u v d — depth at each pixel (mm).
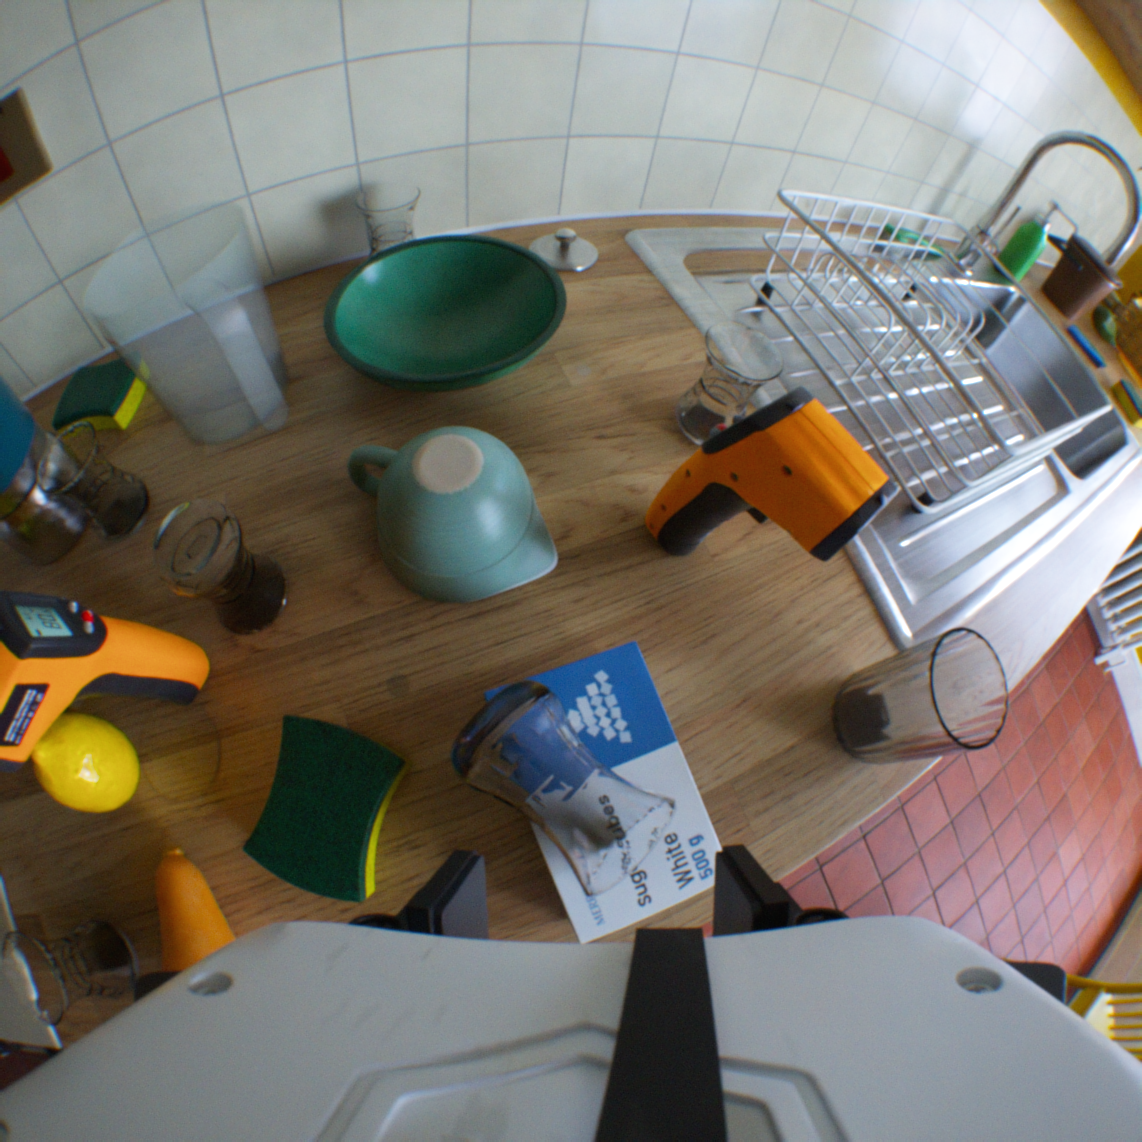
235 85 216
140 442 317
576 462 351
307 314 385
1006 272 404
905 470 401
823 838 269
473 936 102
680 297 437
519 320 374
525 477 289
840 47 320
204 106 217
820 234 328
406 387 310
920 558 365
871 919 50
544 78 319
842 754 291
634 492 347
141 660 196
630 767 233
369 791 229
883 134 446
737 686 302
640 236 477
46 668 133
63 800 162
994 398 483
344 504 318
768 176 492
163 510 298
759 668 308
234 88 218
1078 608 371
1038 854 1107
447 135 344
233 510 306
